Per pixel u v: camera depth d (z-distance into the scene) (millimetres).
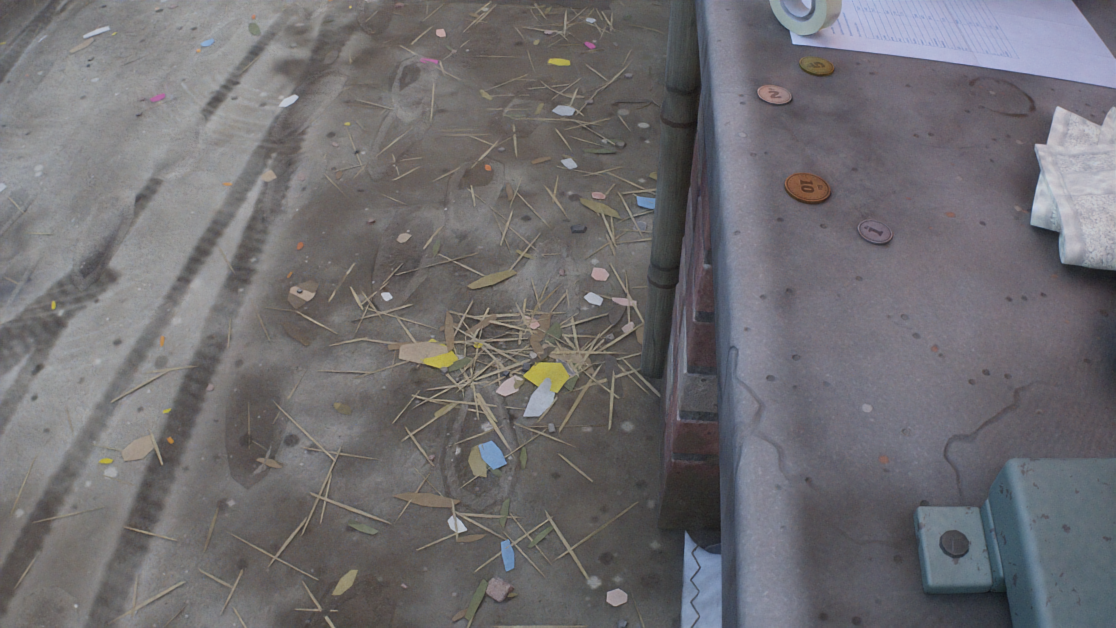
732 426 422
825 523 371
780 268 483
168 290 1649
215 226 1782
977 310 463
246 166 1925
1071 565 308
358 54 2263
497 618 1211
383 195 1855
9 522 1263
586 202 1843
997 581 338
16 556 1220
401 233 1771
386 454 1405
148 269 1689
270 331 1586
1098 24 730
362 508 1333
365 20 2395
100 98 2145
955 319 458
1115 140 566
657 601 1234
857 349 442
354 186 1879
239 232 1769
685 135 1186
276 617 1193
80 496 1312
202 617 1186
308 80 2173
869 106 600
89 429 1408
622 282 1686
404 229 1780
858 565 356
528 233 1777
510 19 2396
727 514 412
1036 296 471
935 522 361
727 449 432
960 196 533
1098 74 658
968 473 388
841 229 507
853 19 691
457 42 2300
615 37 2333
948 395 421
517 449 1418
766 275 479
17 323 1575
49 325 1574
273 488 1349
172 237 1757
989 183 544
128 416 1433
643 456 1412
